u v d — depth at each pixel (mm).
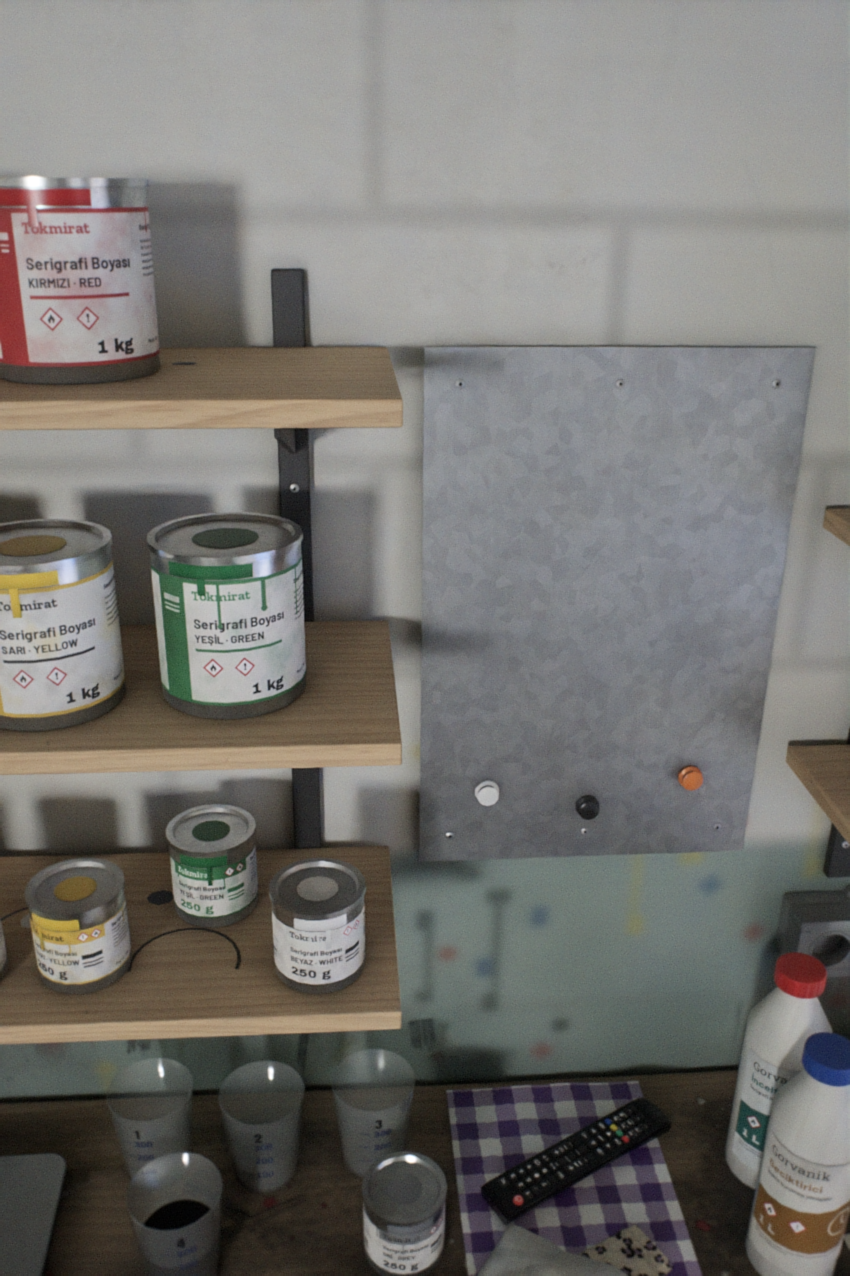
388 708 805
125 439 906
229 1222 1030
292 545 768
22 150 816
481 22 803
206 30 793
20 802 1033
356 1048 1180
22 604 727
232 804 1050
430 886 1103
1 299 687
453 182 846
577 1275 950
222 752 748
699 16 812
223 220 845
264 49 801
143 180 697
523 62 816
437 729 1016
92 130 814
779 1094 941
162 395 666
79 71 798
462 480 924
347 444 921
